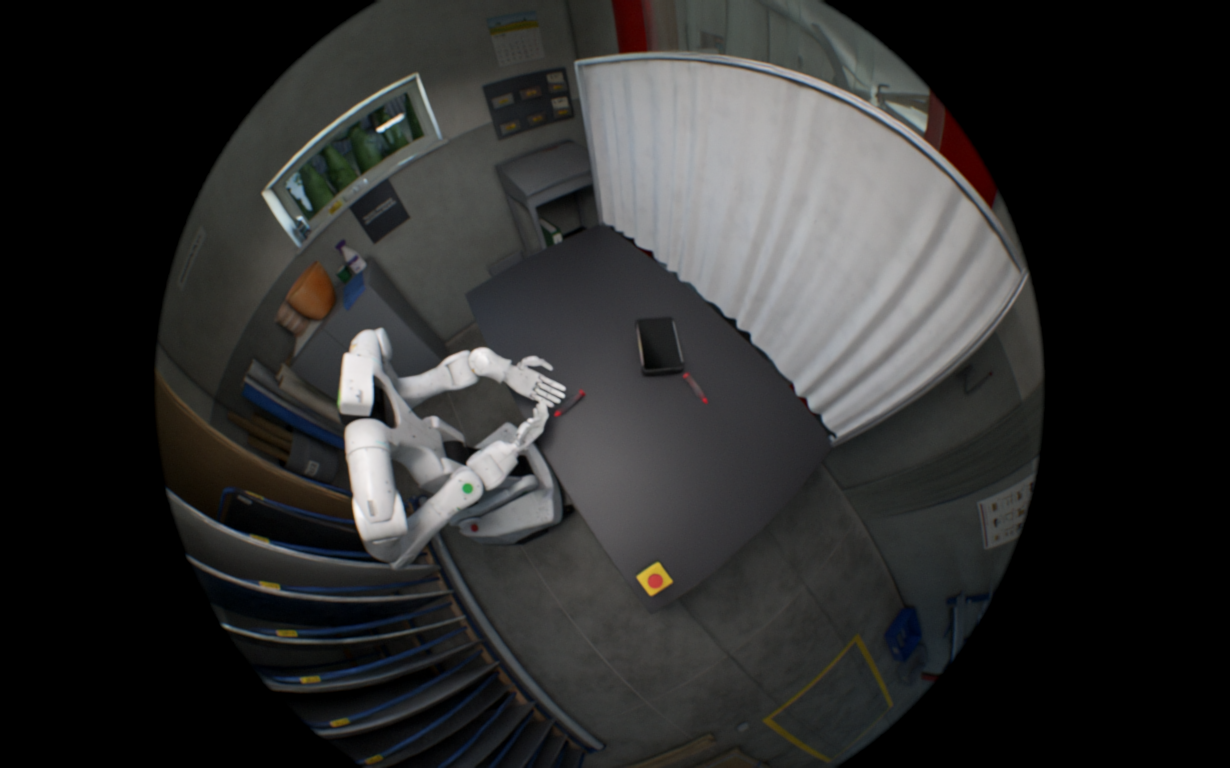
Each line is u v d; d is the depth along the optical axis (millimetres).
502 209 1609
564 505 1379
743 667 912
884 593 833
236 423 743
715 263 859
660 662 1031
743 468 742
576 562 1369
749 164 496
